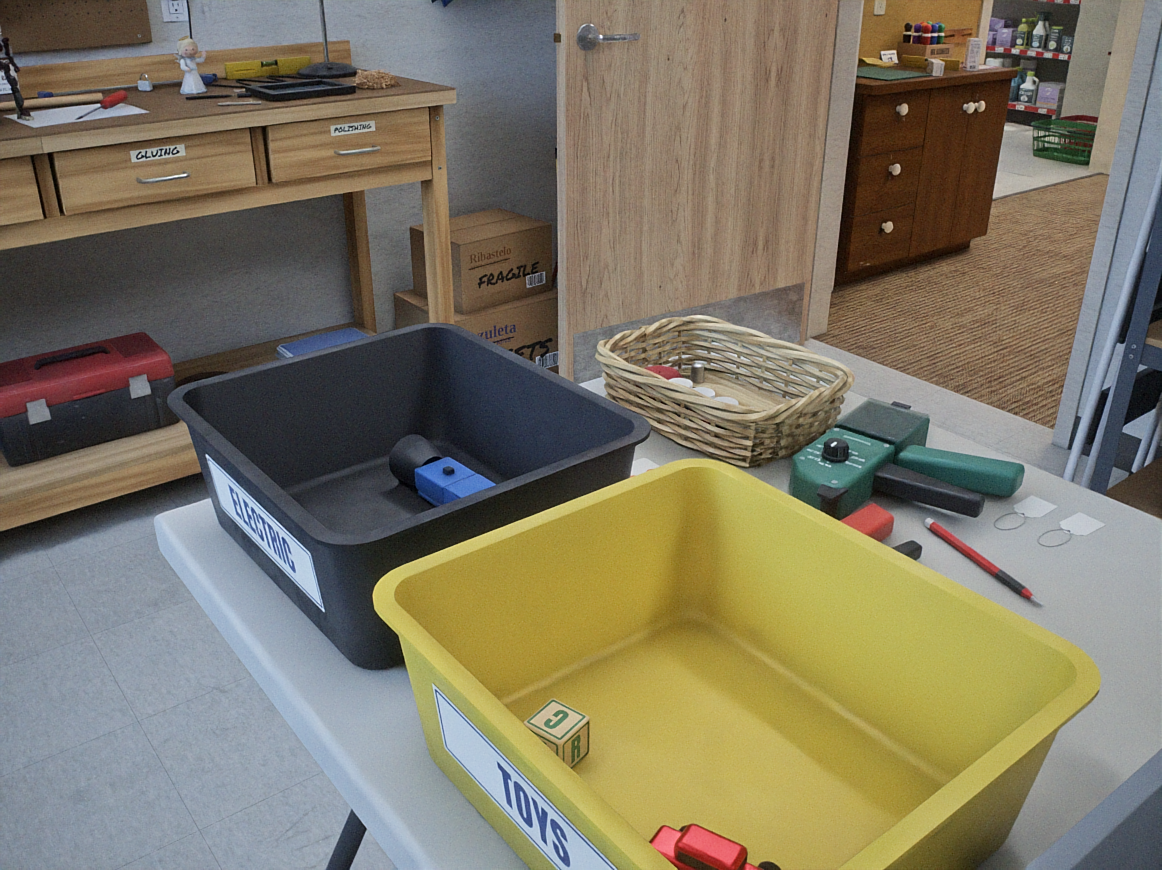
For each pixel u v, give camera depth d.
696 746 0.688
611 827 0.465
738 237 3.025
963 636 0.629
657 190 2.799
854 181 3.702
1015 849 0.612
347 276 3.061
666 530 0.783
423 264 2.970
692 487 0.784
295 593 0.815
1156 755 0.503
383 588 0.635
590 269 2.776
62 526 2.352
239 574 0.877
